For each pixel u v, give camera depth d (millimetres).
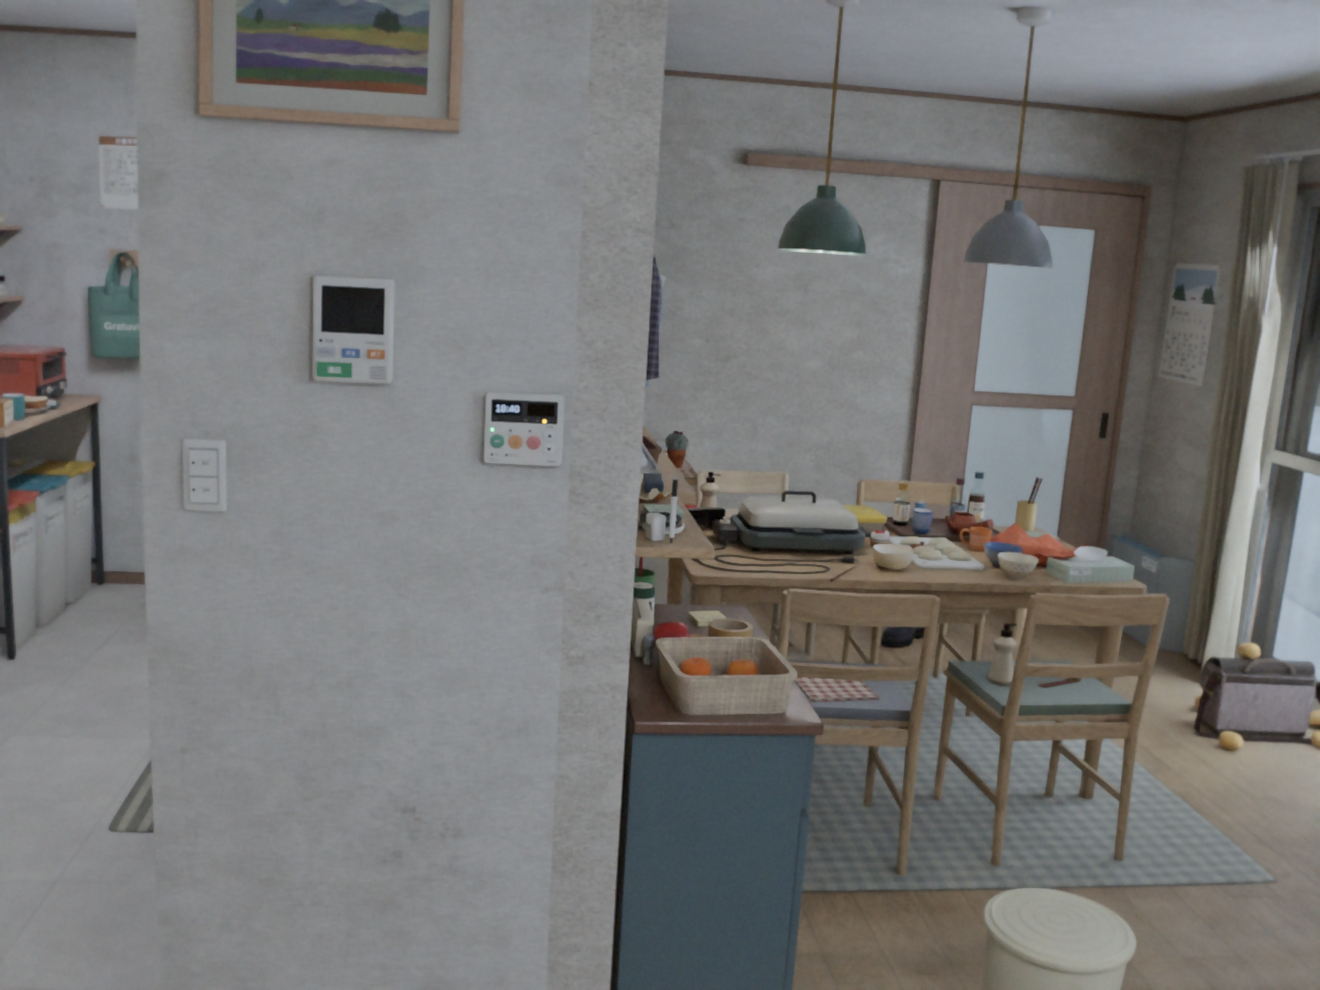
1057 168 5520
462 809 2135
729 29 4214
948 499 4692
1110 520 5911
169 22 1816
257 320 1923
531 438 1994
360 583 2030
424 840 2139
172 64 1829
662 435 5562
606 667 2111
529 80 1896
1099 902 3134
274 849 2109
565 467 2030
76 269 5114
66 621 4844
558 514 2045
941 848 3381
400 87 1865
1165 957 2885
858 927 2955
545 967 2218
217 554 1992
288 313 1926
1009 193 5474
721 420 5580
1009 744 3252
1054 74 4671
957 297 5545
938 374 5610
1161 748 4216
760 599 3506
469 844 2150
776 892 2258
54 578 4839
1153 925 3031
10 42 4897
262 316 1922
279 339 1933
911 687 4688
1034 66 4528
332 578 2023
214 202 1878
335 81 1852
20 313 5123
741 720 2178
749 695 2200
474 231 1934
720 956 2273
